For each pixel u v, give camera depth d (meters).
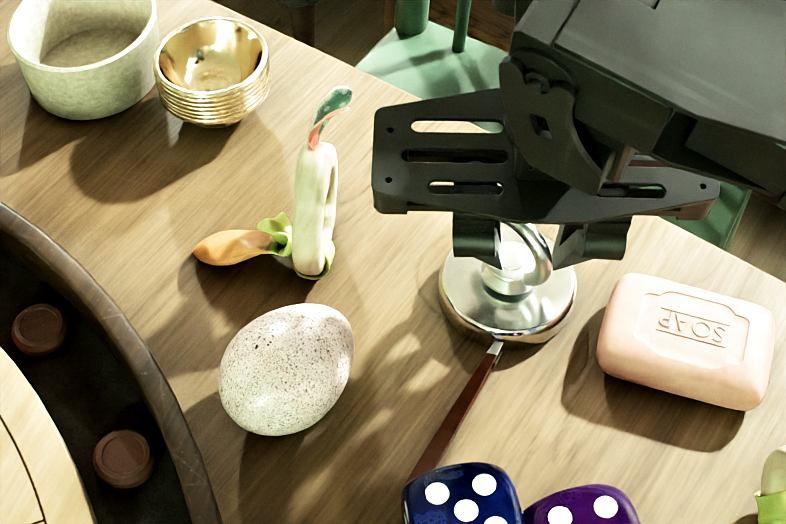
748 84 0.353
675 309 0.577
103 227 0.640
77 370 0.576
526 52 0.366
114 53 0.717
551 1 0.366
